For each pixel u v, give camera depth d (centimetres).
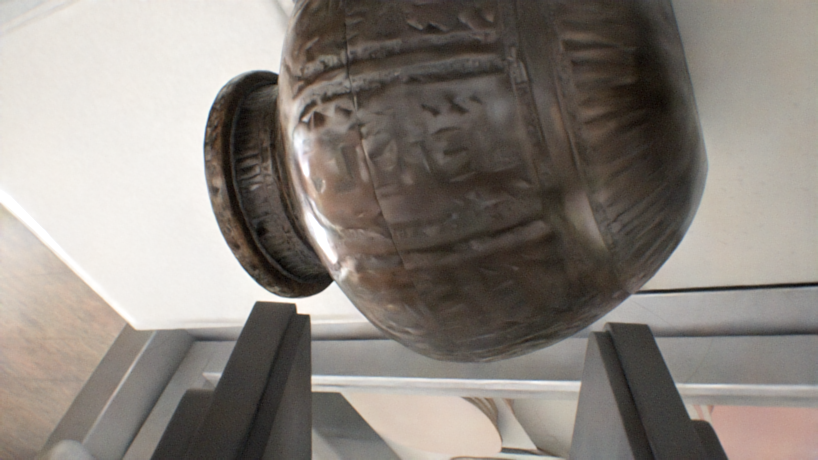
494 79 16.9
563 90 17.0
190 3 27.4
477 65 17.0
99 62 31.5
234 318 43.9
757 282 32.9
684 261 33.5
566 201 17.5
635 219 18.4
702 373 34.8
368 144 17.4
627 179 17.7
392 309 19.4
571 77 17.0
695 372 35.0
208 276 41.4
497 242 17.7
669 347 36.6
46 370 322.7
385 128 17.3
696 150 19.1
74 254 45.2
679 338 36.7
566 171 17.2
